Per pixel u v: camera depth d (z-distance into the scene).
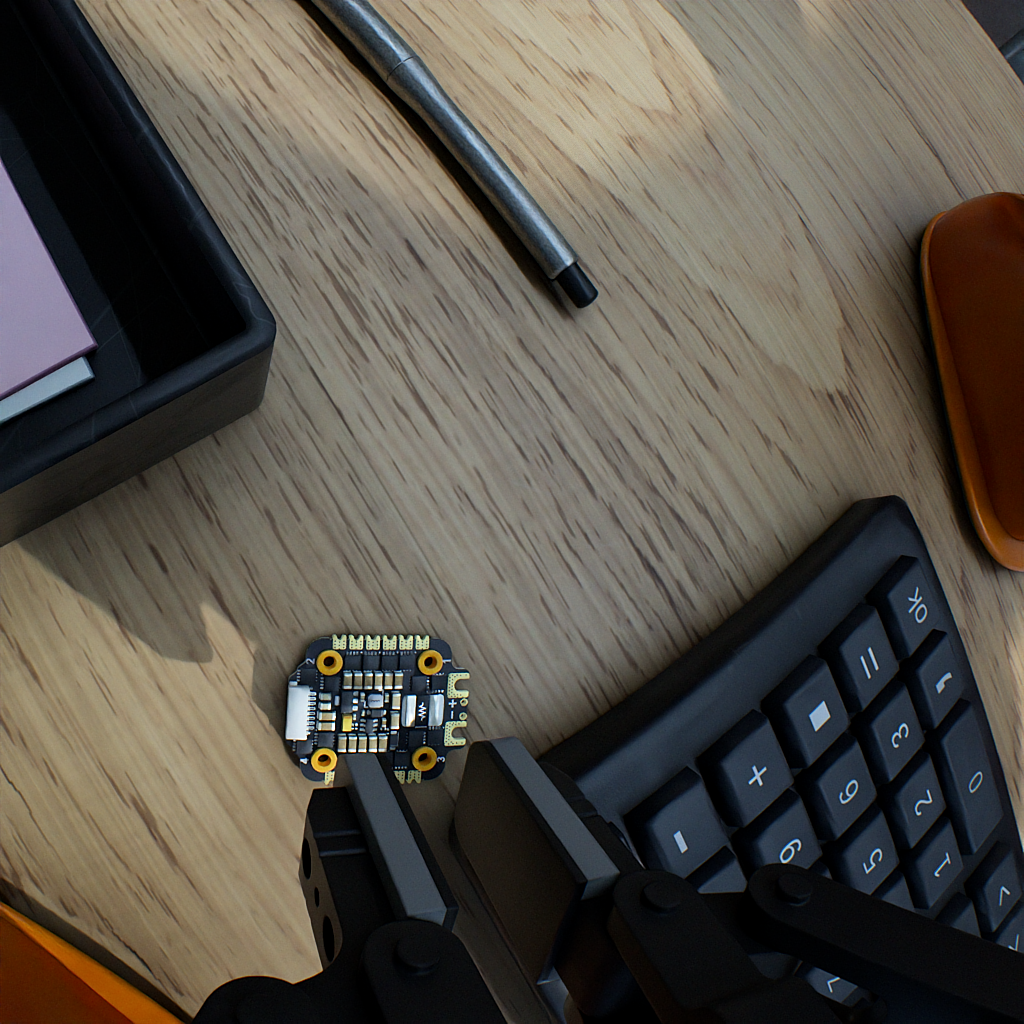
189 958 0.123
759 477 0.148
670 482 0.148
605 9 0.182
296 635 0.141
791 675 0.120
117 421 0.103
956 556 0.140
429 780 0.133
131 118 0.115
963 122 0.176
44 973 0.110
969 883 0.102
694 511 0.146
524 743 0.134
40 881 0.127
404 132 0.171
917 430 0.149
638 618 0.140
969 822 0.103
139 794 0.133
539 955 0.077
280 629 0.142
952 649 0.116
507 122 0.171
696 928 0.061
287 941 0.124
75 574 0.145
